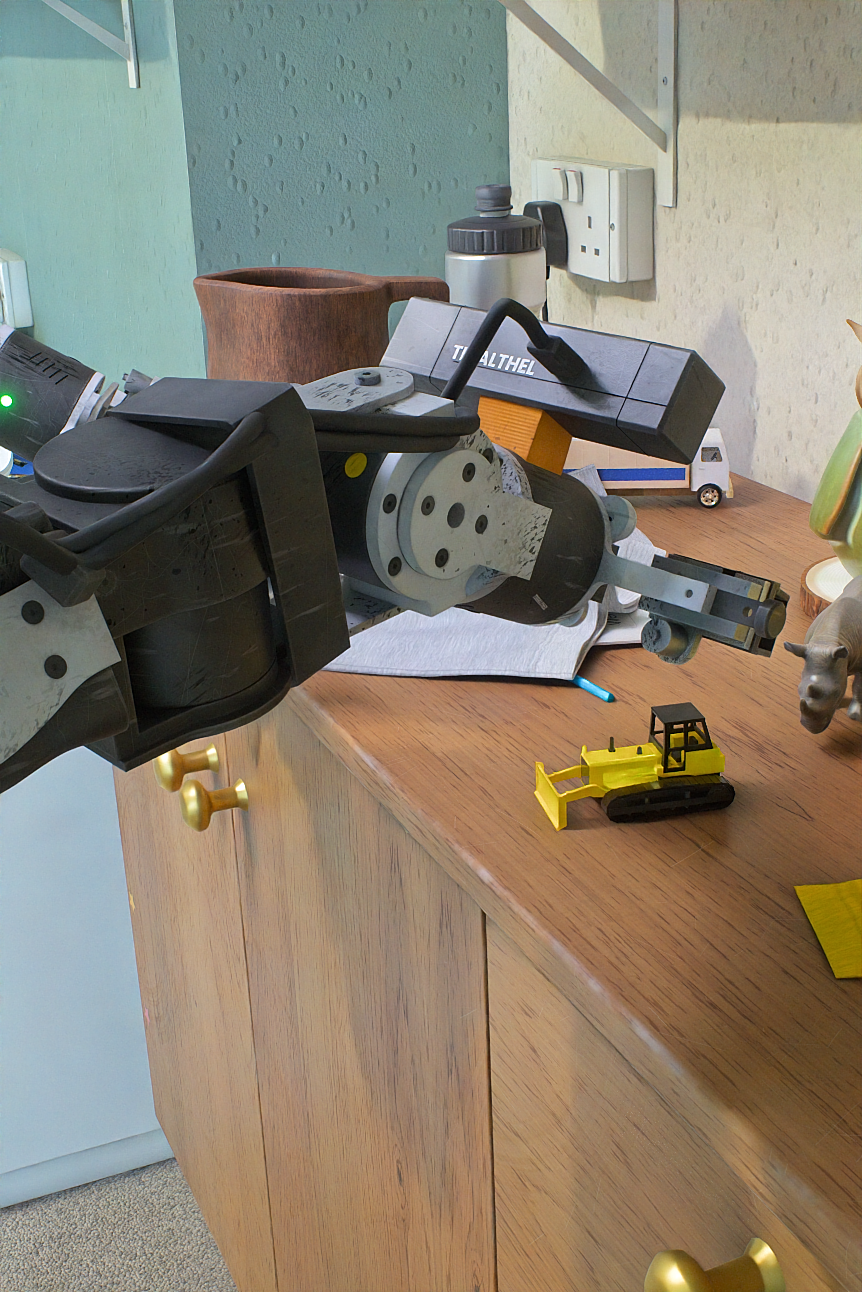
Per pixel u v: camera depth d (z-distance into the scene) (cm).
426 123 145.6
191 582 44.3
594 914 64.1
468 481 50.1
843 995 58.2
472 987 73.2
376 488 48.5
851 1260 46.8
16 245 218.4
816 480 116.0
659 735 79.3
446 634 90.7
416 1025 81.3
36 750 41.0
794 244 113.3
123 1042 167.9
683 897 65.0
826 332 111.9
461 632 90.6
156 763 108.3
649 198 128.4
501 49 146.2
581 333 54.8
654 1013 57.7
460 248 114.0
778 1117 52.0
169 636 45.3
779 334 116.9
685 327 128.0
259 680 47.6
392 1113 87.7
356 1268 100.6
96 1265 161.4
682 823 70.8
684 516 112.2
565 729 80.4
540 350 53.2
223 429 46.4
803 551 104.2
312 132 141.8
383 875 81.8
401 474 48.6
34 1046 164.0
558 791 74.1
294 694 87.4
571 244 135.2
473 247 113.4
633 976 59.9
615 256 129.1
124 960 164.9
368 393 49.5
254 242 142.9
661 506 114.6
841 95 105.9
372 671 87.9
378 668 87.8
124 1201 170.1
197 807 102.1
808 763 75.7
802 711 74.9
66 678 41.1
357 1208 97.8
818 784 73.7
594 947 61.8
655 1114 58.5
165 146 143.5
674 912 63.9
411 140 145.6
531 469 55.1
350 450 45.9
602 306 139.2
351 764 80.6
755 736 78.7
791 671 86.0
